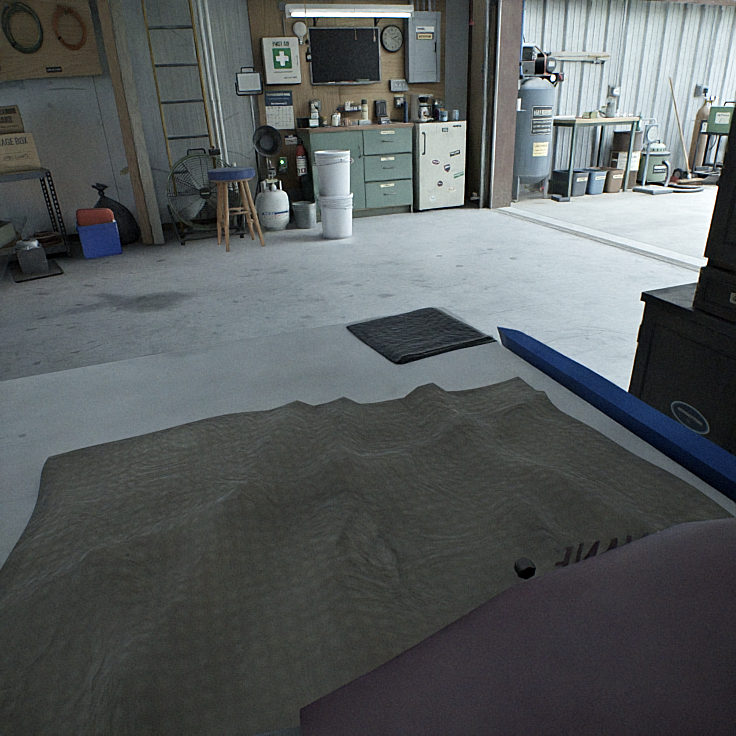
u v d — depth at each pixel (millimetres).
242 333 2903
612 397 582
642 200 6061
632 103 6858
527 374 670
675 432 514
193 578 380
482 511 443
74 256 4734
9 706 306
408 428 563
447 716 142
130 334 2963
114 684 305
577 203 6006
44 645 340
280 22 5121
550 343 2619
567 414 573
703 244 4215
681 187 6708
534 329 2784
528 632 157
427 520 438
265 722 296
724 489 462
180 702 304
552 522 421
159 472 508
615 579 168
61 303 3526
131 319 3181
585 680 139
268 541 426
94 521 443
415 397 600
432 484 477
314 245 4660
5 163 4348
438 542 416
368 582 377
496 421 556
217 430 567
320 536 420
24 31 4351
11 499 488
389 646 332
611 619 153
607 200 6123
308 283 3667
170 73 5024
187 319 3137
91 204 5254
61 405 647
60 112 4851
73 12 4388
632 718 130
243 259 4335
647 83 6813
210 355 762
